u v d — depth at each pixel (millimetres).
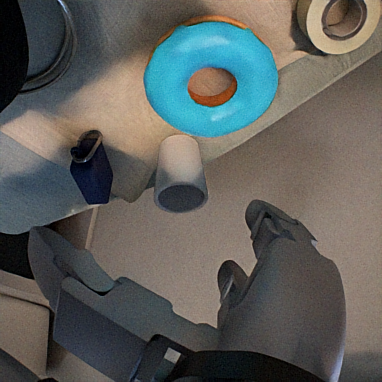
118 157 278
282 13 166
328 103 418
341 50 166
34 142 255
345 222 321
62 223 1178
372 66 377
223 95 206
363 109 363
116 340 77
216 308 410
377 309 250
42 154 269
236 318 78
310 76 206
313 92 220
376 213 295
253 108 196
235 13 167
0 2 105
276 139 474
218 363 58
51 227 1377
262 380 50
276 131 482
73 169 227
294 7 162
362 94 374
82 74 200
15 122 233
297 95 222
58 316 83
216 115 202
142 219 697
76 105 223
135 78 206
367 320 252
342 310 76
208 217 517
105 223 863
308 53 189
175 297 486
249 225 189
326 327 70
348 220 319
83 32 173
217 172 556
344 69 199
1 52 114
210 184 556
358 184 328
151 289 547
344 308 78
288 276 86
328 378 60
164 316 86
